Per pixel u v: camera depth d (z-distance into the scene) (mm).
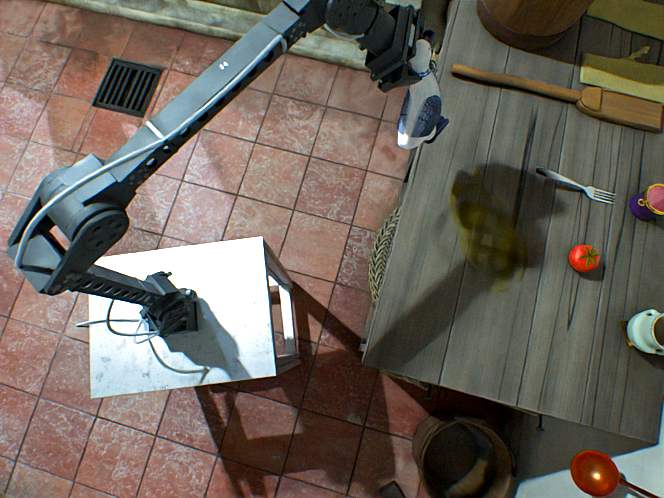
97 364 959
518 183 912
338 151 1796
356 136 1810
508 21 919
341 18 521
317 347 1626
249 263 1007
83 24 1948
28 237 429
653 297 857
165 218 1739
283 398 1585
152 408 1579
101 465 1536
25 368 1613
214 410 1577
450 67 974
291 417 1570
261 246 1015
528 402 816
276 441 1552
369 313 1560
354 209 1740
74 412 1577
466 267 874
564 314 851
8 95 1871
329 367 1607
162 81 1876
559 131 938
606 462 848
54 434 1560
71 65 1900
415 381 1015
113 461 1539
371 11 572
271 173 1777
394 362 834
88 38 1928
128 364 959
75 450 1548
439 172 919
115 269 1006
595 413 810
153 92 1864
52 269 468
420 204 903
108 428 1564
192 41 1916
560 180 882
